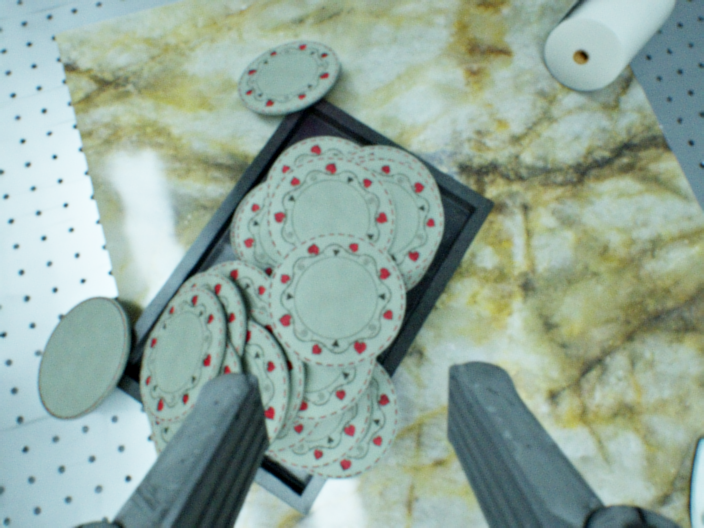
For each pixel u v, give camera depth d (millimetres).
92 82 370
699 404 338
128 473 316
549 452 65
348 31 388
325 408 266
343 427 290
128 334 297
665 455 330
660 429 334
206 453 71
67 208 351
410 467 322
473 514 318
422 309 314
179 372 272
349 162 295
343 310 268
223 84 374
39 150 359
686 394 339
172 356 284
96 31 379
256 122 369
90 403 285
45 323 334
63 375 307
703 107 387
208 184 357
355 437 287
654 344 345
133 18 383
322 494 317
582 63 354
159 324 310
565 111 380
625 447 330
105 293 340
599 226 362
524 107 380
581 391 337
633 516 53
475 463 78
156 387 283
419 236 298
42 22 381
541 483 59
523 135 375
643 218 365
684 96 389
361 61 383
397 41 388
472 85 382
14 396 323
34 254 343
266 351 261
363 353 261
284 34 385
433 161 368
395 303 270
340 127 346
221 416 79
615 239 360
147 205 352
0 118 363
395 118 374
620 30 315
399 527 315
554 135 376
